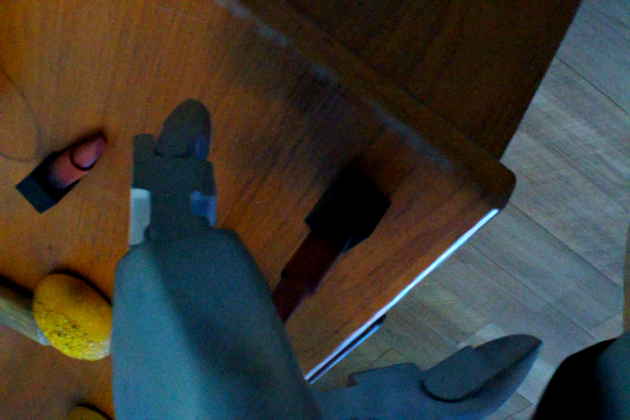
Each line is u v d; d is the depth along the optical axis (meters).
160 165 0.264
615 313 1.474
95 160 0.442
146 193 0.251
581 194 1.334
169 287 0.212
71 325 0.545
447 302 1.694
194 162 0.269
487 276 1.581
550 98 1.243
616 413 0.084
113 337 0.242
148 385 0.211
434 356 1.845
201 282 0.216
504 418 1.876
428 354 1.851
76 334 0.547
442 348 1.809
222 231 0.234
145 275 0.218
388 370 0.245
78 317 0.543
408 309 1.776
